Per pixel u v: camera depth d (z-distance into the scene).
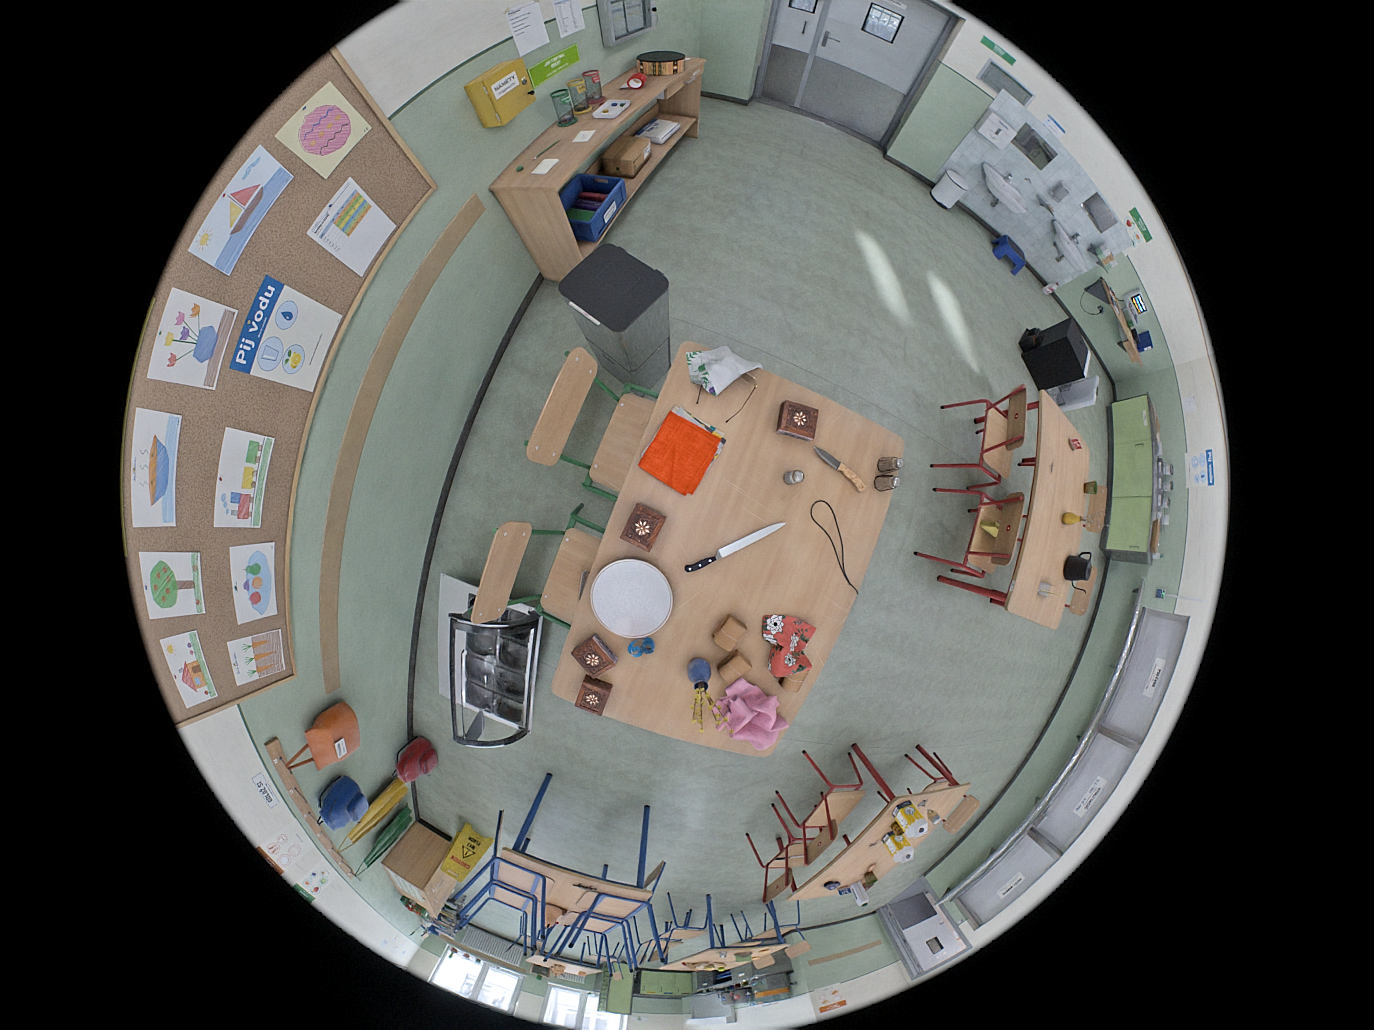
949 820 0.988
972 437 1.691
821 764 1.615
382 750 1.214
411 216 0.678
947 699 1.625
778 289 1.717
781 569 0.959
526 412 1.690
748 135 1.779
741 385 0.978
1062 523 1.032
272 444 0.516
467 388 1.527
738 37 0.981
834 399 1.695
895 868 1.523
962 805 0.993
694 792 1.609
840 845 1.569
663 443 0.957
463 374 1.449
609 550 0.961
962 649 1.640
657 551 0.961
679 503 0.966
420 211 0.710
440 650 1.440
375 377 0.906
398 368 1.014
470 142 0.671
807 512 0.965
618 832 1.589
